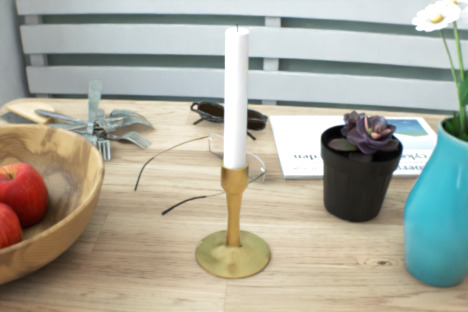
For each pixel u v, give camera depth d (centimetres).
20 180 55.4
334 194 61.0
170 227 60.6
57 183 63.0
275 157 76.1
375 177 57.3
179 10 126.3
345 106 142.8
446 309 48.7
